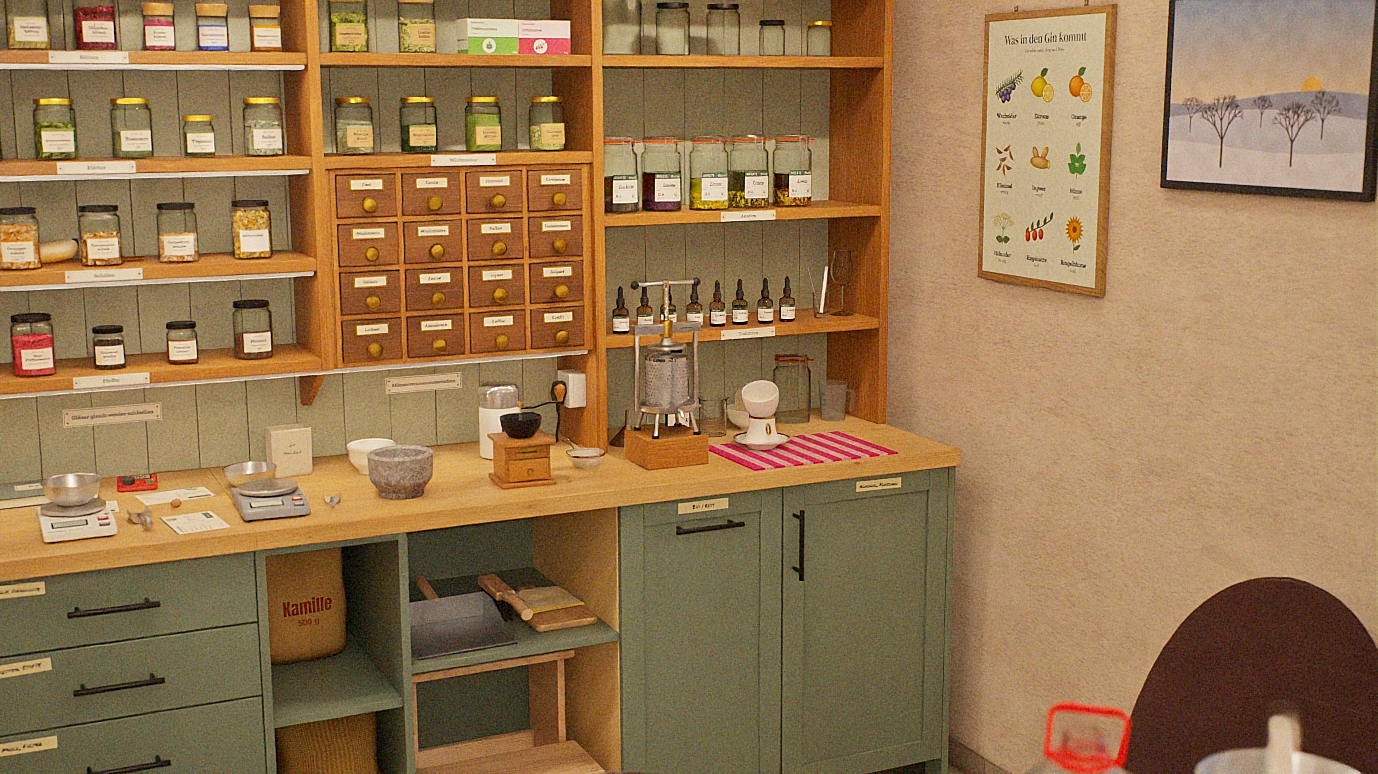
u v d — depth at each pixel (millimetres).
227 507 3312
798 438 3939
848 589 3786
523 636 3523
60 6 3379
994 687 3988
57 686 3032
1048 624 3766
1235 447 3166
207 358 3487
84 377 3266
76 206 3458
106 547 3019
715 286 3921
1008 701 3938
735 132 4106
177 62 3246
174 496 3404
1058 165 3573
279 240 3654
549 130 3642
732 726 3708
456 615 3632
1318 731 2840
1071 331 3601
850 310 4196
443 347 3559
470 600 3642
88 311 3501
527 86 3848
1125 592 3504
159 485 3505
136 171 3246
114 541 3060
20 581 2973
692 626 3619
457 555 3961
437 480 3539
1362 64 2793
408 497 3372
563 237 3673
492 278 3613
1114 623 3547
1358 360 2871
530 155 3601
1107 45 3390
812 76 4176
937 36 3986
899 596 3854
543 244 3655
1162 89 3273
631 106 3971
